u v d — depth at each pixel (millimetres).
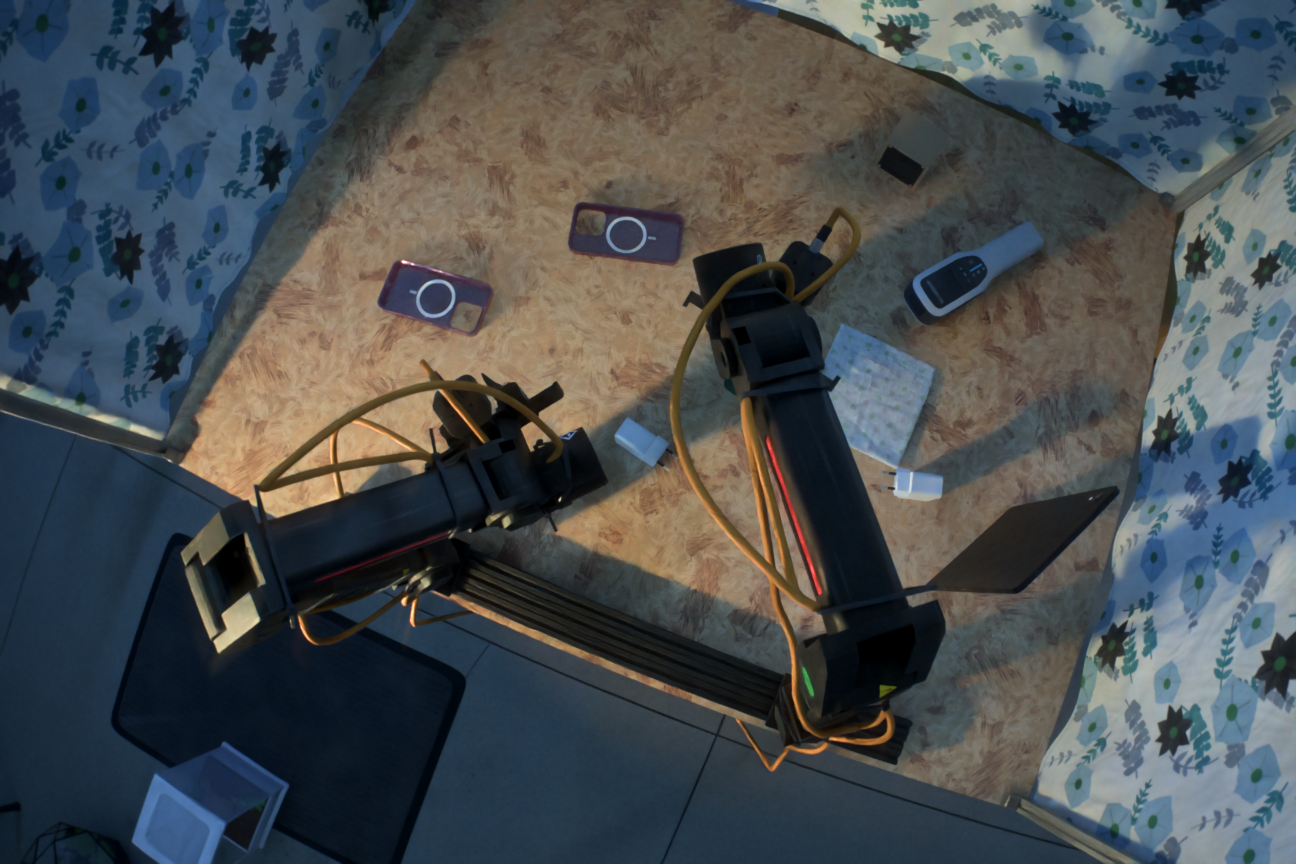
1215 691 666
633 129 1028
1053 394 1002
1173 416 934
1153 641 807
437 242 977
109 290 706
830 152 1044
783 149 1039
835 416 534
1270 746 564
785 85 1060
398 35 1034
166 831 1280
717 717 1723
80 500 1683
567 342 964
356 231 972
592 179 1009
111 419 779
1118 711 828
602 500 931
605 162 1015
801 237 1015
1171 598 814
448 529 587
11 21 434
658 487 939
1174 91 890
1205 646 711
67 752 1554
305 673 1656
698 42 1064
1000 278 1028
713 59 1060
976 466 975
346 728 1641
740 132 1039
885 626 469
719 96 1048
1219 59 798
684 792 1685
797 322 557
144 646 1626
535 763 1672
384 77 1019
